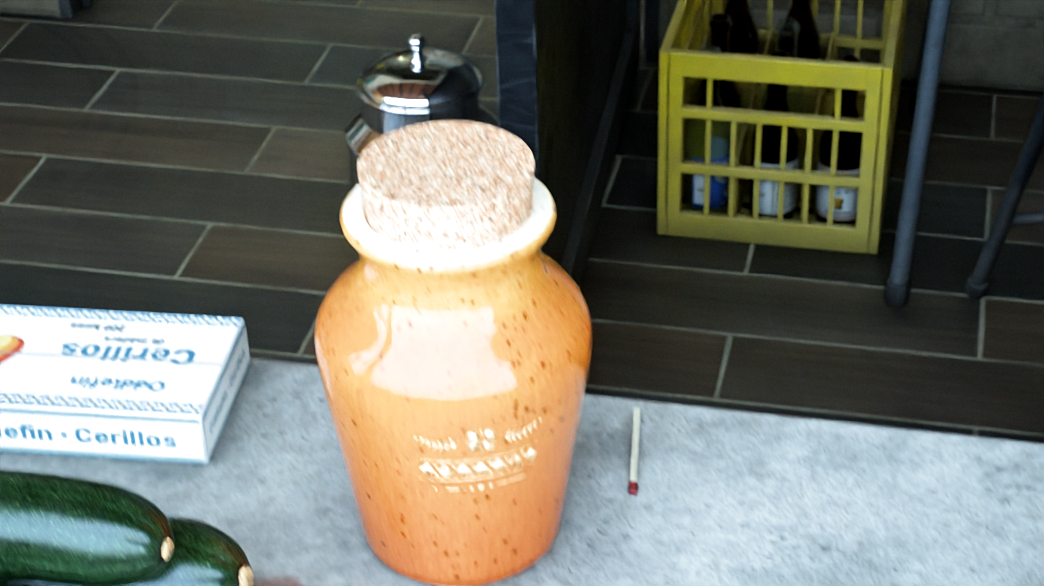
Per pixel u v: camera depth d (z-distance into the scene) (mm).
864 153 2464
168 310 2471
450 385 623
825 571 685
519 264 624
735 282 2494
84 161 2788
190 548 632
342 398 642
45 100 2944
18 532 607
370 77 2418
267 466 741
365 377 631
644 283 2497
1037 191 2662
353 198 642
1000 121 2823
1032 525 703
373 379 629
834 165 2485
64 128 2871
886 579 681
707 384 2316
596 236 2592
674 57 2449
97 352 766
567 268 2382
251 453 748
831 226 2532
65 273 2547
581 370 650
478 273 614
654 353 2370
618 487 726
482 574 676
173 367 756
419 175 623
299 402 774
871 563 688
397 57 2431
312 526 712
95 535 602
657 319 2430
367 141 2425
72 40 3109
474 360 624
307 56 3044
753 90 2667
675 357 2362
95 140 2839
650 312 2443
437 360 624
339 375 638
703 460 738
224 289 2508
